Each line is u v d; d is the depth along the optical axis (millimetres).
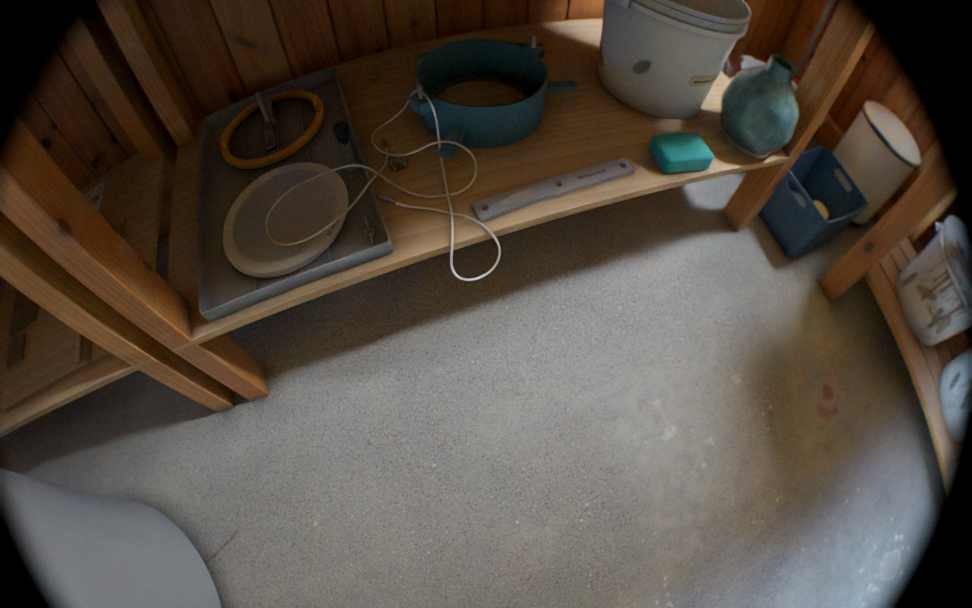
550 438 817
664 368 867
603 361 875
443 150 648
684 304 923
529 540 743
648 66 650
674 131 736
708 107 775
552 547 736
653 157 697
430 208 653
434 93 764
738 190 933
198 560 681
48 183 278
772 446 789
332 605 690
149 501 751
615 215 1017
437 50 702
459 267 962
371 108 758
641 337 894
